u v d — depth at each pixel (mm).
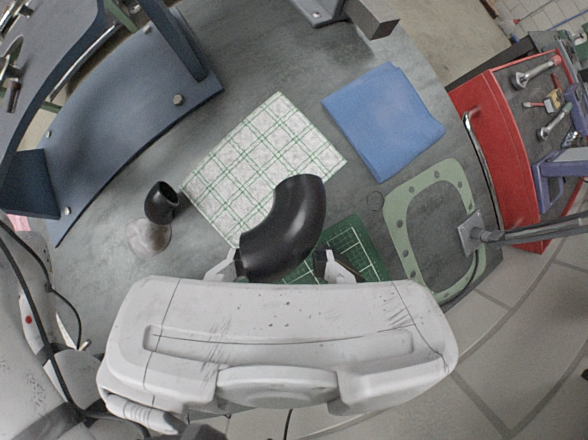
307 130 333
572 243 269
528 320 253
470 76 853
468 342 326
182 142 326
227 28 301
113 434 89
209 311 102
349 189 353
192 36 288
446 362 71
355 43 320
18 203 190
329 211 355
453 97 399
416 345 88
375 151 335
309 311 109
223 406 81
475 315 372
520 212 359
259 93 325
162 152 326
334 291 122
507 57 555
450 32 1141
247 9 297
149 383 61
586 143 321
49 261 164
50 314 143
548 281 273
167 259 349
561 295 220
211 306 105
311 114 334
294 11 304
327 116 336
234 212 342
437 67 1183
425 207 365
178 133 324
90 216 327
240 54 312
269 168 337
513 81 271
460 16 1115
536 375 157
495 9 993
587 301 153
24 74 62
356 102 321
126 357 67
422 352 83
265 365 69
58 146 287
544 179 291
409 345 91
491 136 355
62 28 63
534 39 358
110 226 334
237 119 328
